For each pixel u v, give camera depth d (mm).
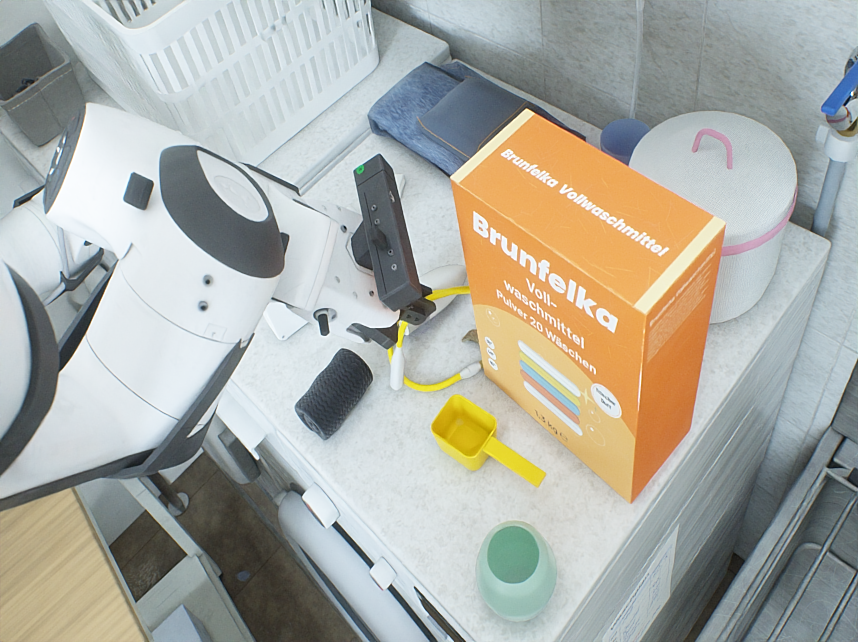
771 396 941
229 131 1001
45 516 867
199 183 440
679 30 866
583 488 701
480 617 652
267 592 1783
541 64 1078
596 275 517
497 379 771
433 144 958
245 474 1299
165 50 1292
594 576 654
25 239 766
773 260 738
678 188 710
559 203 562
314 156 1055
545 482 712
